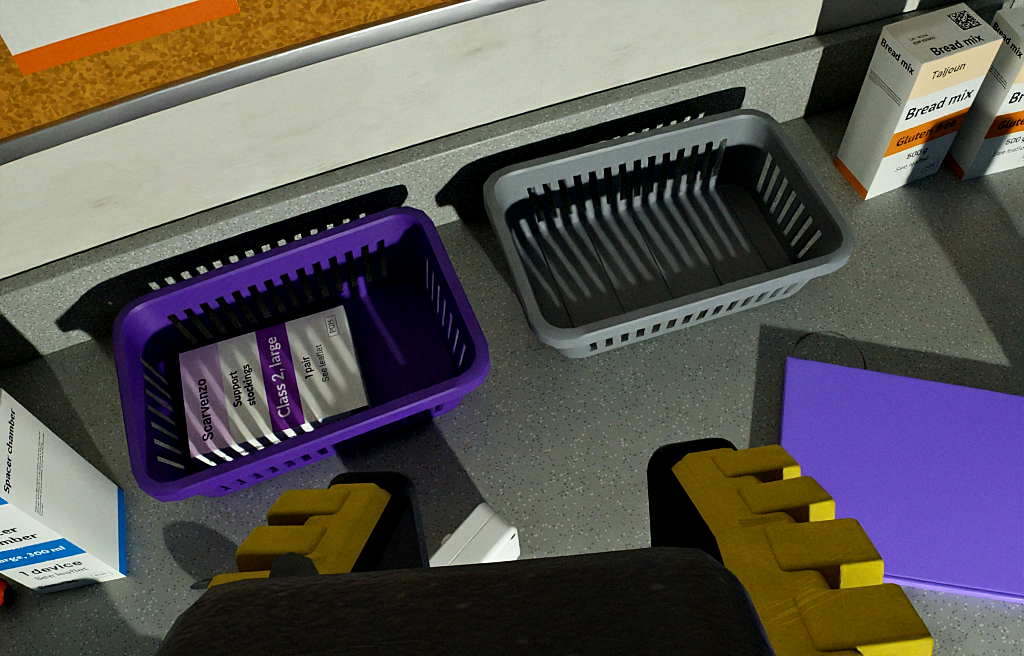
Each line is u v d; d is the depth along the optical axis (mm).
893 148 694
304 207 670
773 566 88
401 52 605
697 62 724
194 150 606
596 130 722
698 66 724
